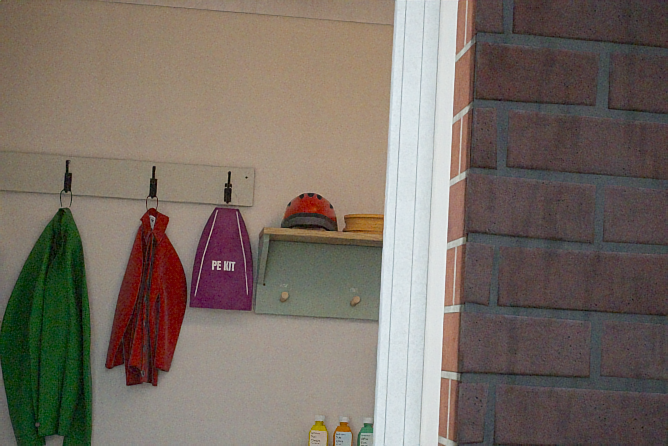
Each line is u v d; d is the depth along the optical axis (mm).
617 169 1400
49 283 3788
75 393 3737
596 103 1405
